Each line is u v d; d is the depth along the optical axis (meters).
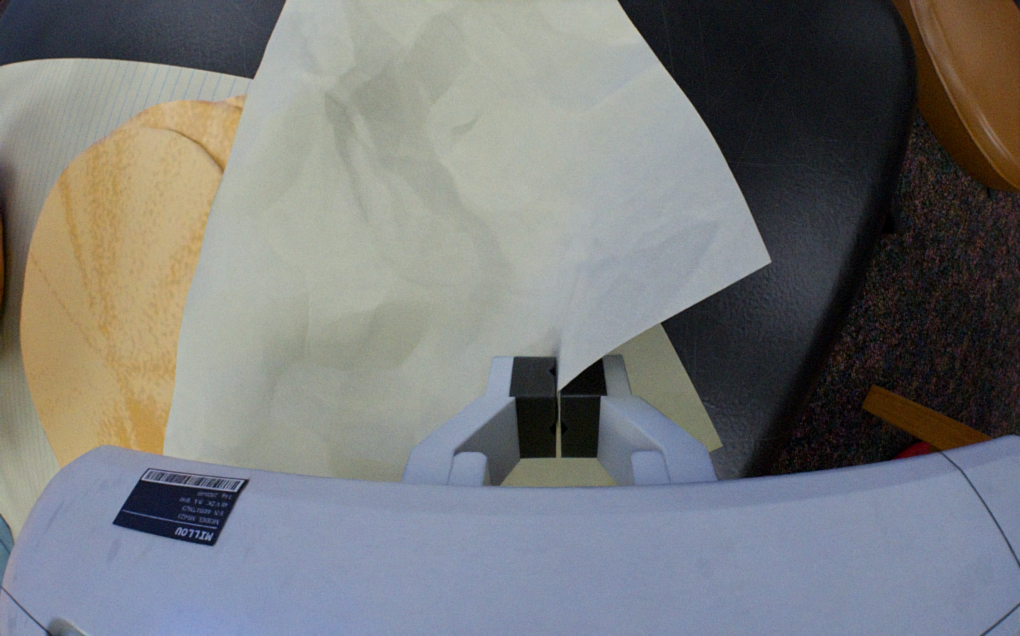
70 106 0.136
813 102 0.143
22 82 0.130
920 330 0.927
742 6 0.137
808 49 0.139
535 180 0.125
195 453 0.111
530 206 0.125
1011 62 0.300
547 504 0.059
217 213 0.109
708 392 0.159
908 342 0.932
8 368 0.156
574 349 0.093
